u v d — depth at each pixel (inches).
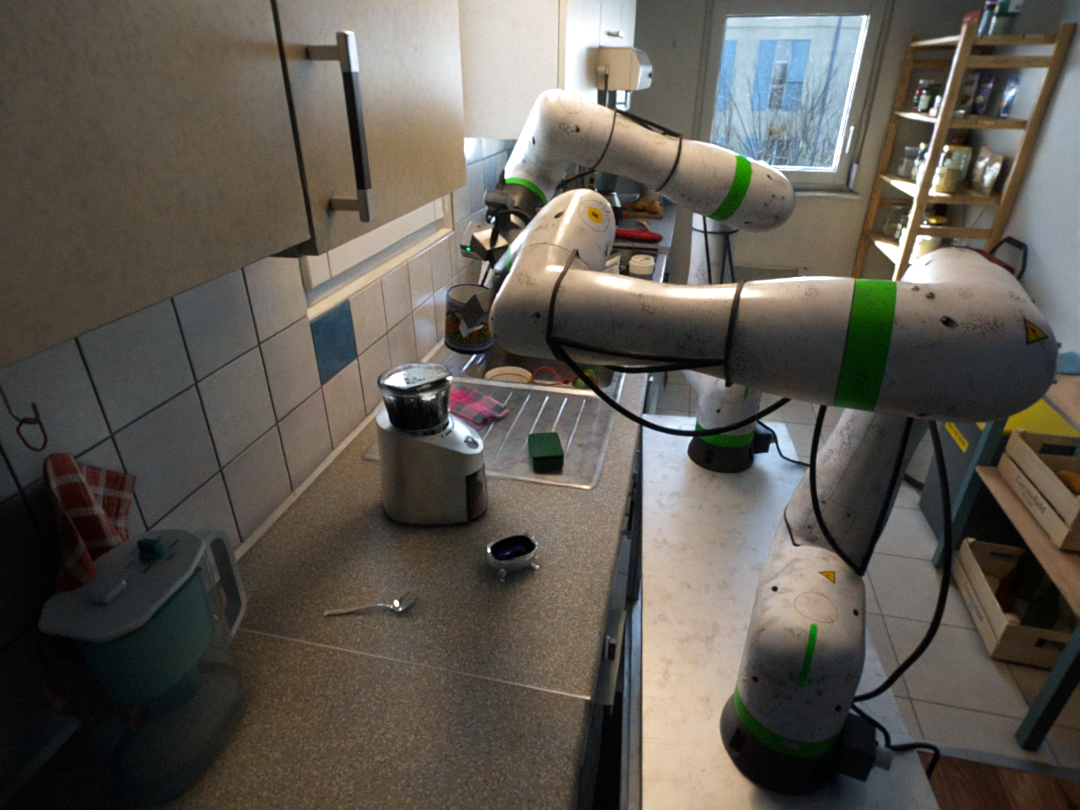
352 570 39.54
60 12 13.12
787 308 22.54
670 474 56.49
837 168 142.50
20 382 25.69
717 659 38.65
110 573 25.39
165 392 33.23
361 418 55.25
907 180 129.67
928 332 20.56
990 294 20.77
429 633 35.12
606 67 80.69
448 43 33.26
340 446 52.17
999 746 66.67
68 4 13.27
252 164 19.39
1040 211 102.16
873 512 31.69
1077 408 62.70
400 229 59.87
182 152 16.67
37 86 12.83
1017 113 112.91
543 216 29.72
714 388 54.15
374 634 35.04
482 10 61.81
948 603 84.71
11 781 27.33
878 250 148.40
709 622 41.25
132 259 15.51
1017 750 66.28
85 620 23.21
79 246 14.10
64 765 28.34
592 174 121.16
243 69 18.56
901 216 132.81
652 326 24.93
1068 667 60.48
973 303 20.50
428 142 32.13
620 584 87.55
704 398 55.51
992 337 19.87
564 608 36.82
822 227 148.76
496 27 62.23
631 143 42.87
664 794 31.38
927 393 21.04
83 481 26.09
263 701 31.27
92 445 29.28
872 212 143.12
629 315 25.20
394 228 58.60
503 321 27.40
